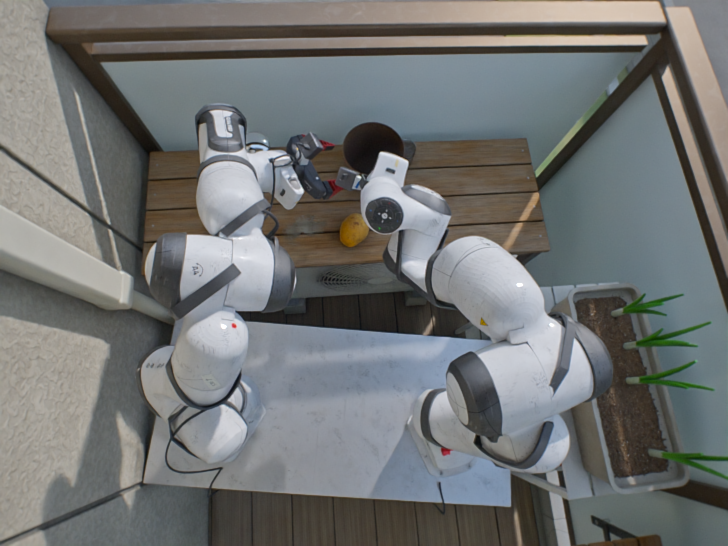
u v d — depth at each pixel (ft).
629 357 3.150
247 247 2.122
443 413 2.599
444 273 2.107
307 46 3.052
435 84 3.568
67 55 2.895
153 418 3.895
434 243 2.779
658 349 3.439
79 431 2.783
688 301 3.113
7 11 2.347
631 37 3.278
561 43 3.214
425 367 3.965
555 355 1.746
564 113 4.109
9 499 2.157
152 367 2.587
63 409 2.636
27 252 2.141
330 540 5.249
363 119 3.947
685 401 3.192
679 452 2.915
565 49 3.253
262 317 5.974
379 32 2.873
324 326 5.995
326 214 3.860
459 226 3.912
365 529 5.308
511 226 3.945
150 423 3.827
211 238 2.079
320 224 3.829
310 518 5.304
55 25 2.657
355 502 5.388
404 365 3.958
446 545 5.315
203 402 2.305
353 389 3.868
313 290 5.407
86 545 2.768
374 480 3.665
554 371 1.717
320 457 3.689
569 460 3.270
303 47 3.048
